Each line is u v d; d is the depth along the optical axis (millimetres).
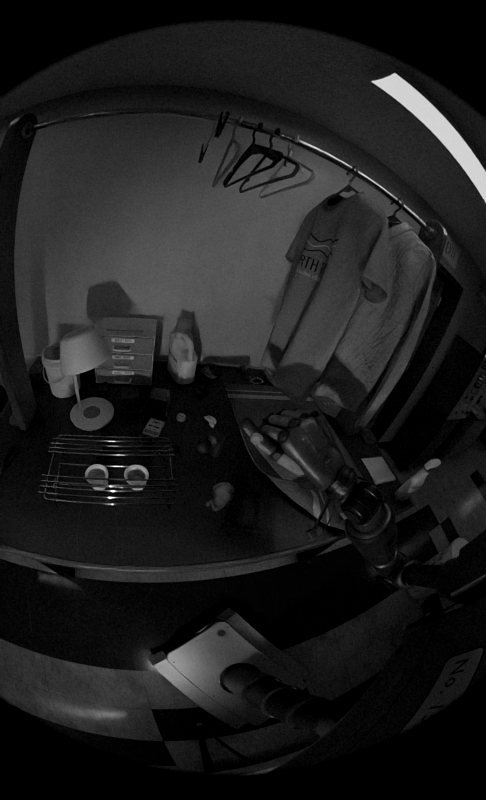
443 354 1843
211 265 1063
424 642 145
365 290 495
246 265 1094
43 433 744
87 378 1054
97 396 980
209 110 511
